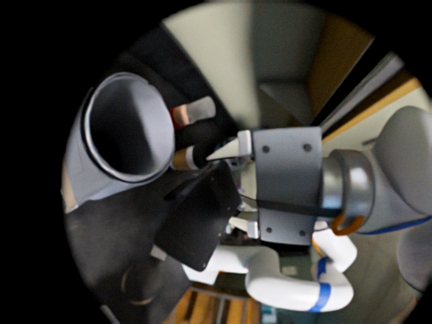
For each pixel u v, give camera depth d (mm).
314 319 2612
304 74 243
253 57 190
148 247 177
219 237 104
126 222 137
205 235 87
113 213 112
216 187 103
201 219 84
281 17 71
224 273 1908
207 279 275
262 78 273
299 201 92
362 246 1567
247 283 195
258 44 149
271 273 199
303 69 223
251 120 570
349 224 69
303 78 261
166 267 211
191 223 74
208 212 92
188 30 76
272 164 90
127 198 144
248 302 735
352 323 1053
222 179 110
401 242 63
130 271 118
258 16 72
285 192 94
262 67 227
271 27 100
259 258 255
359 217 62
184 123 240
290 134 79
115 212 117
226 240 2782
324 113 175
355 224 62
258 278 191
